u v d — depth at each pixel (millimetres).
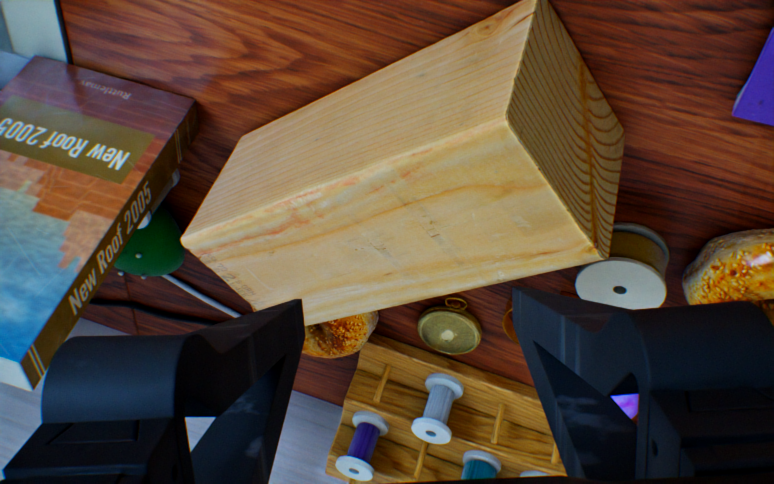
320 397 689
